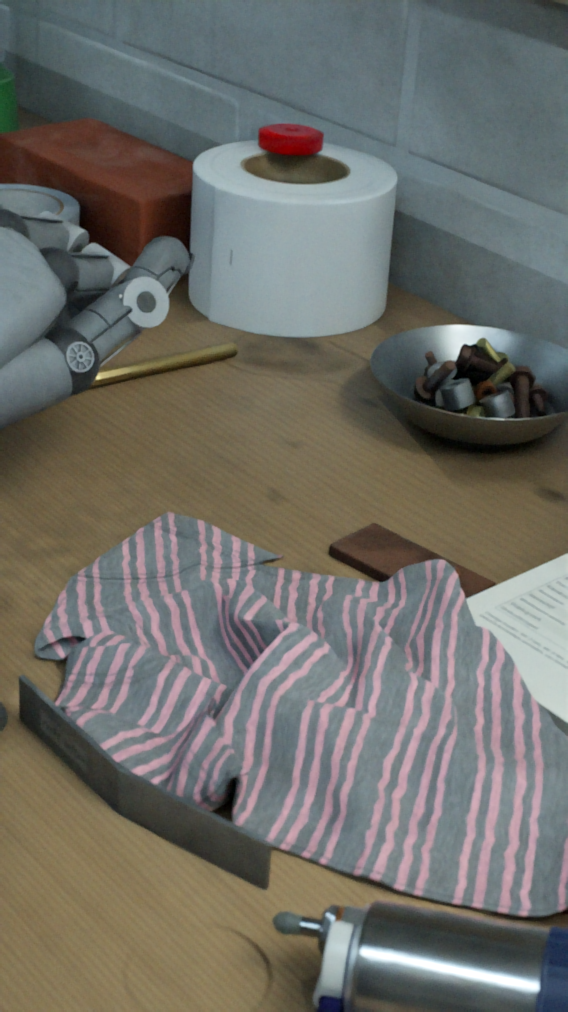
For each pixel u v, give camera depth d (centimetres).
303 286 120.2
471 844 72.6
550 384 112.6
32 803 73.8
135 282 92.4
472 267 126.4
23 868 70.0
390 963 60.1
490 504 101.1
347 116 133.1
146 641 83.8
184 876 70.2
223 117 146.1
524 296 122.8
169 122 152.8
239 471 103.0
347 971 60.6
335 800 73.2
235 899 69.1
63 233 95.9
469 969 59.5
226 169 122.5
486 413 106.8
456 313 129.1
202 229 122.3
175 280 94.8
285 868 71.0
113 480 101.0
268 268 119.7
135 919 67.7
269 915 68.4
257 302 121.2
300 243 118.6
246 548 94.0
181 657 82.8
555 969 58.8
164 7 148.8
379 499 100.9
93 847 71.4
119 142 141.0
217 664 83.6
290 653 78.5
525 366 110.9
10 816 72.9
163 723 79.0
